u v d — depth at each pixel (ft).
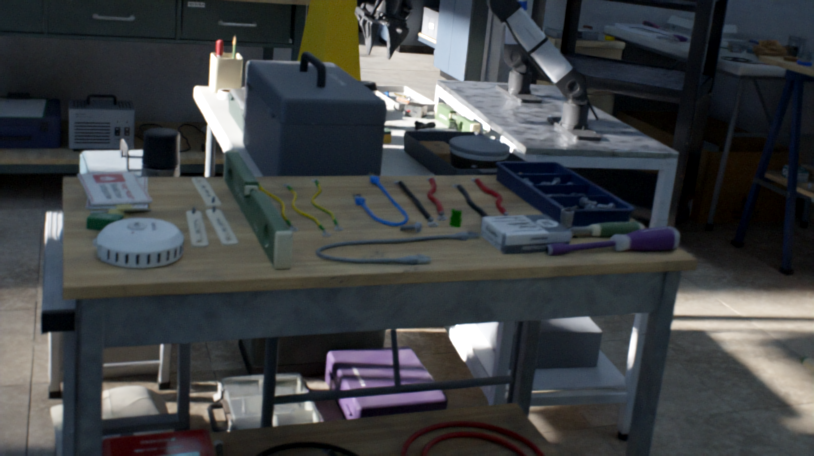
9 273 9.947
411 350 8.509
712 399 8.790
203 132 13.599
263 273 4.048
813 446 8.149
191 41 11.939
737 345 9.995
